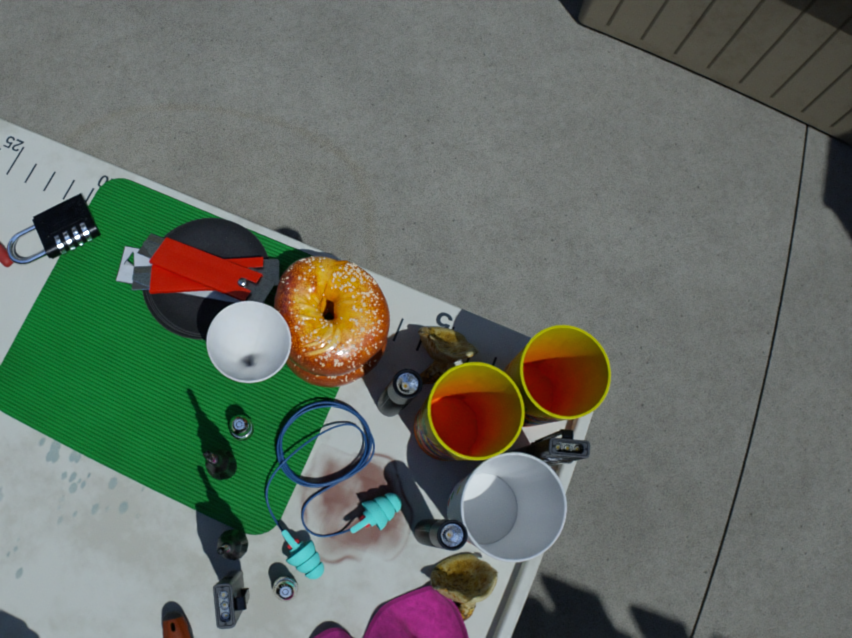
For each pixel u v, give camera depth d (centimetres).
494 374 61.9
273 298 76.3
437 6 199.6
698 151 182.9
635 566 148.6
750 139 184.0
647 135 184.7
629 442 158.2
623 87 189.9
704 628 142.8
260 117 188.5
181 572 67.5
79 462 71.3
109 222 79.6
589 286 171.2
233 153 185.2
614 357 165.1
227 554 60.6
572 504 154.1
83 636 65.5
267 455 70.9
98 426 72.1
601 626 144.5
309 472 70.6
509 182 180.8
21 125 189.7
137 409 72.7
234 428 68.3
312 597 66.5
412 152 184.2
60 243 76.5
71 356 74.6
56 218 77.7
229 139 186.5
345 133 186.4
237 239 78.1
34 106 191.5
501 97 189.2
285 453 70.9
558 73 191.5
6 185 81.9
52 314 76.2
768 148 182.9
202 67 194.1
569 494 154.8
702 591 145.7
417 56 193.9
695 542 149.6
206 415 72.3
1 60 197.1
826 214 175.9
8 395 73.3
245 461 70.7
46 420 72.4
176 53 195.9
